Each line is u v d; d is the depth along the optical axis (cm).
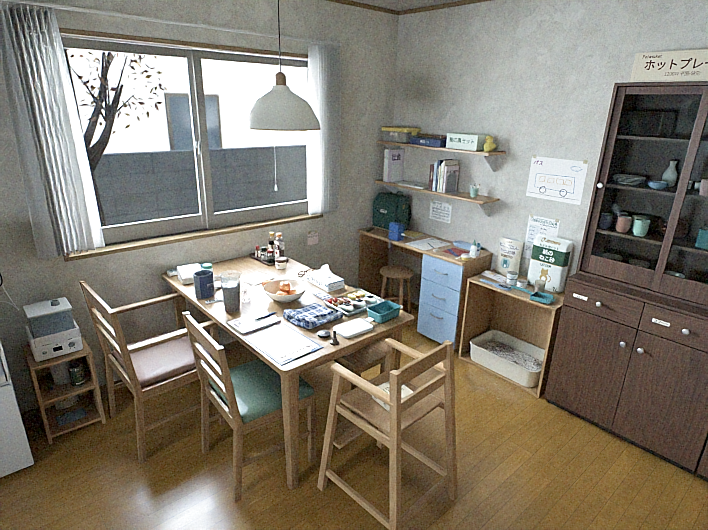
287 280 256.7
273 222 324.9
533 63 280.7
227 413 202.3
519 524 198.3
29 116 217.6
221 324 220.1
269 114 199.6
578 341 252.6
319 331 211.0
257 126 200.8
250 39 278.5
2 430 206.5
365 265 397.2
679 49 225.4
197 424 253.8
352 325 217.5
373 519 198.8
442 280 325.2
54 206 225.7
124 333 276.4
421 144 336.3
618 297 231.7
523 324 322.4
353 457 233.3
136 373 223.6
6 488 209.3
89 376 251.3
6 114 211.8
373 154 372.2
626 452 241.8
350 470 225.0
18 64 201.9
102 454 230.7
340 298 246.2
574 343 254.6
